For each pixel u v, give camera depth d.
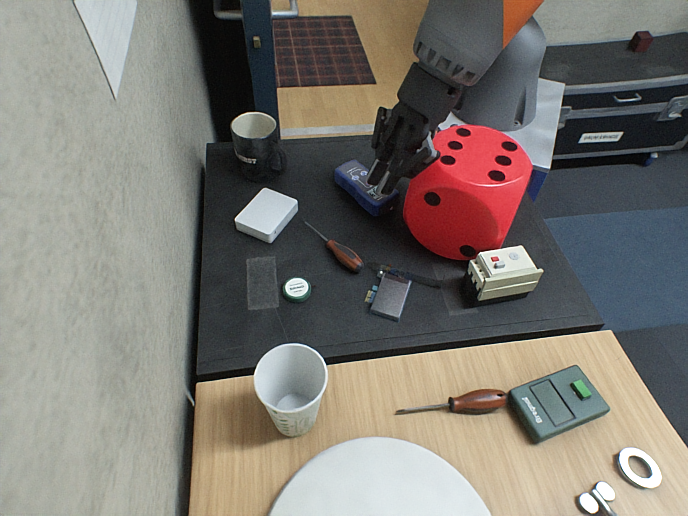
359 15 3.368
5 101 0.284
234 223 0.796
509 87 1.162
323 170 0.896
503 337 0.689
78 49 0.396
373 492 0.521
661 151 2.516
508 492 0.551
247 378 0.621
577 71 2.039
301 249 0.768
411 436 0.585
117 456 0.388
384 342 0.666
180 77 0.836
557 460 0.577
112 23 0.487
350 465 0.538
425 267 0.758
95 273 0.376
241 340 0.656
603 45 2.193
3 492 0.253
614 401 0.630
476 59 0.557
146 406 0.471
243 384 0.616
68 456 0.311
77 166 0.363
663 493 0.564
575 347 0.679
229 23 1.934
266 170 0.847
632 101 2.054
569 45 2.185
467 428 0.595
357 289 0.722
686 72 2.045
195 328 0.746
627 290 1.904
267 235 0.757
